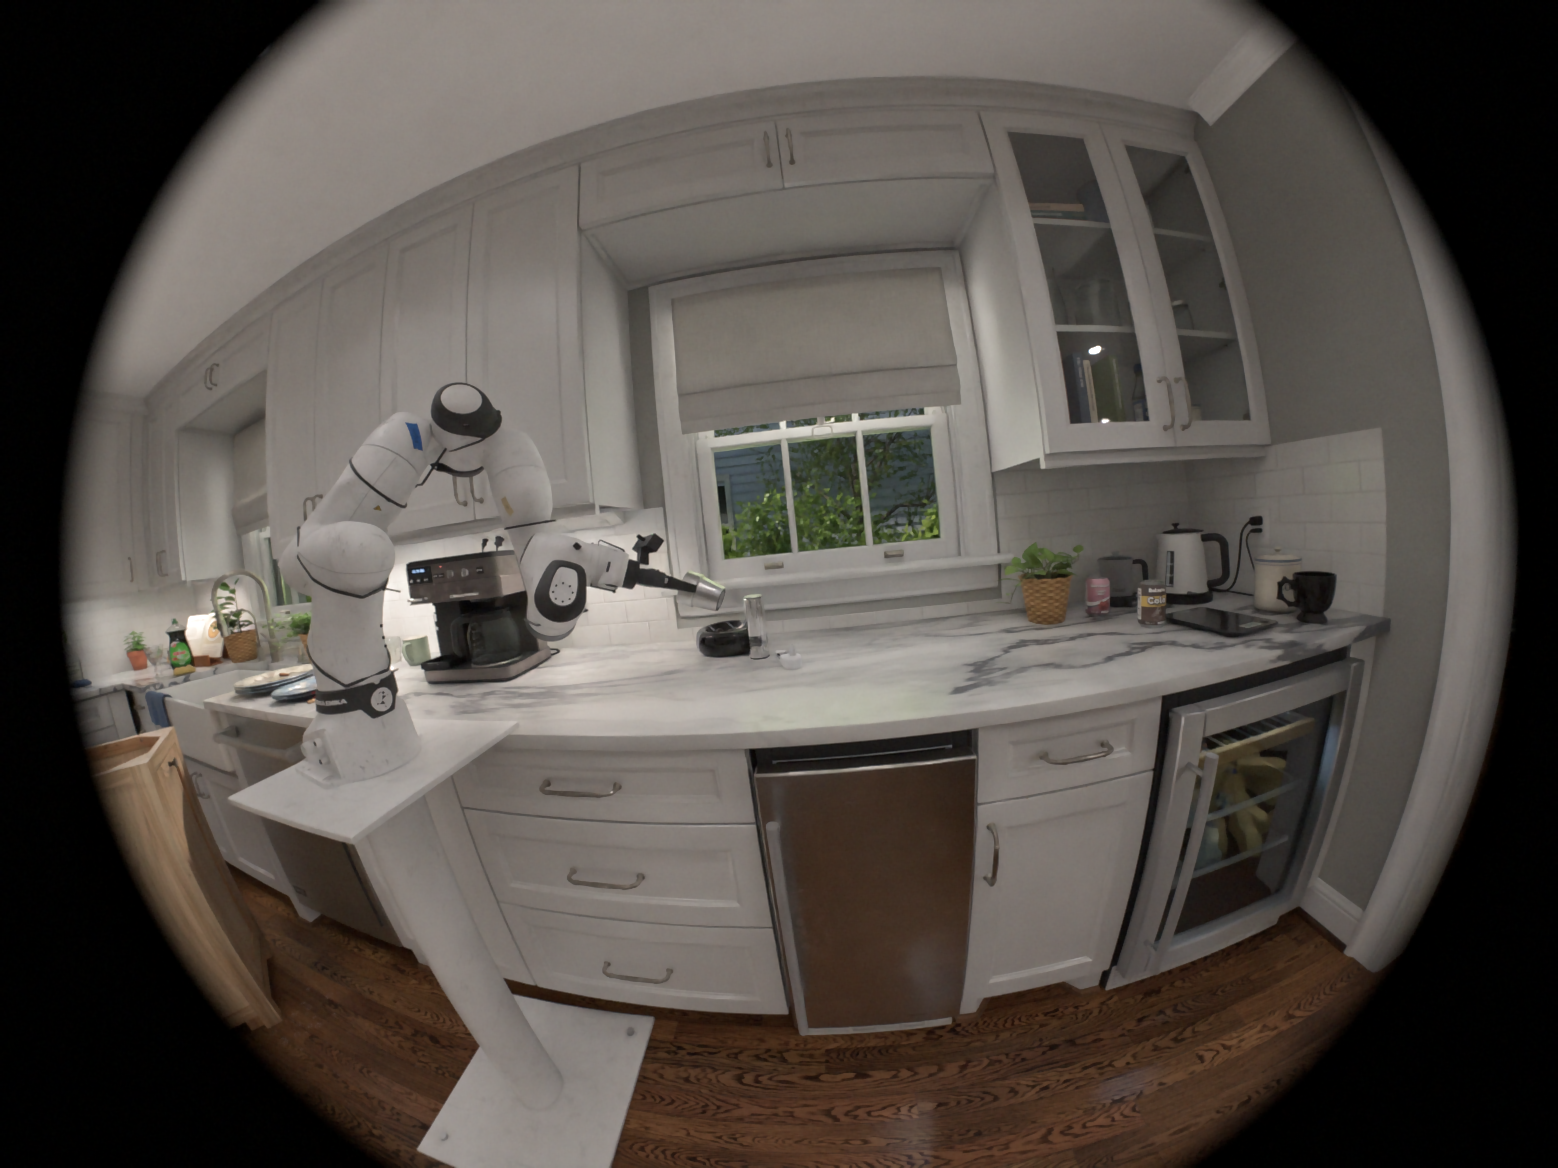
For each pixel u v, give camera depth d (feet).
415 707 2.595
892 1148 1.502
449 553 4.340
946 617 4.013
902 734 2.008
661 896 2.329
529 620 2.248
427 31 1.460
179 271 2.087
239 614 4.278
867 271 3.634
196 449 3.866
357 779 1.417
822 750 2.164
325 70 1.350
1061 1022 2.092
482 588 3.105
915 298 3.626
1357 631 1.764
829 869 2.065
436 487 3.203
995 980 2.228
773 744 2.055
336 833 1.055
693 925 2.323
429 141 2.341
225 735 2.376
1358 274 1.561
